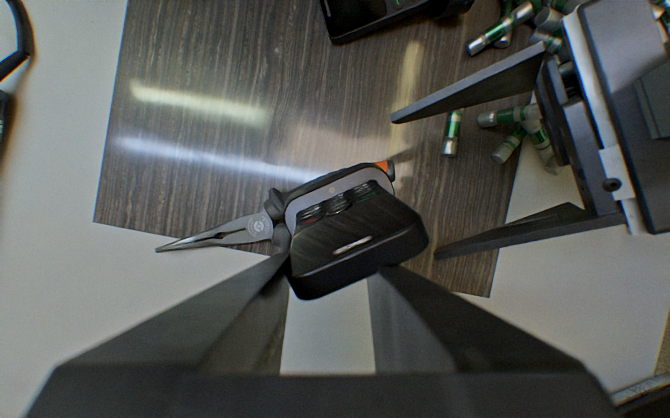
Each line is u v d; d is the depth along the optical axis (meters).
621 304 0.287
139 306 0.297
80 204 0.295
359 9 0.263
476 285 0.287
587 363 0.290
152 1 0.284
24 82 0.292
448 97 0.150
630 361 0.289
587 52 0.128
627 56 0.116
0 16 0.290
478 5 0.278
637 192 0.124
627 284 0.287
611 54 0.118
